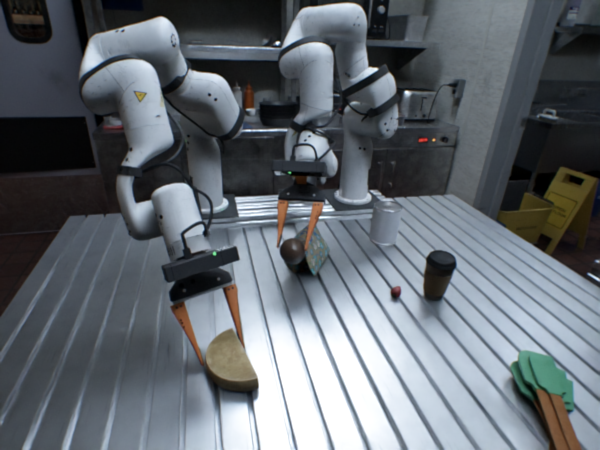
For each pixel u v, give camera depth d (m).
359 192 1.246
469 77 2.404
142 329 0.757
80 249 1.019
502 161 2.301
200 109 0.945
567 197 2.808
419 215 1.307
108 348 0.709
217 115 0.954
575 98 3.442
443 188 2.693
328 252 1.044
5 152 2.512
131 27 0.750
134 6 2.345
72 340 0.739
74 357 0.686
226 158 2.202
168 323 0.775
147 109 0.701
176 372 0.665
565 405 0.623
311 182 0.908
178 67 0.872
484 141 2.324
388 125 1.093
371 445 0.560
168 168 2.144
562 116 3.381
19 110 2.472
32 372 0.653
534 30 1.972
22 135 2.501
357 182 1.228
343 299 0.870
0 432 0.555
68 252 1.003
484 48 2.261
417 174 2.584
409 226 1.237
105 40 0.751
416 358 0.725
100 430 0.564
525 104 2.142
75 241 1.056
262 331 0.765
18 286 2.281
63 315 0.784
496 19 2.157
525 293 0.927
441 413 0.613
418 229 1.209
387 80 1.021
